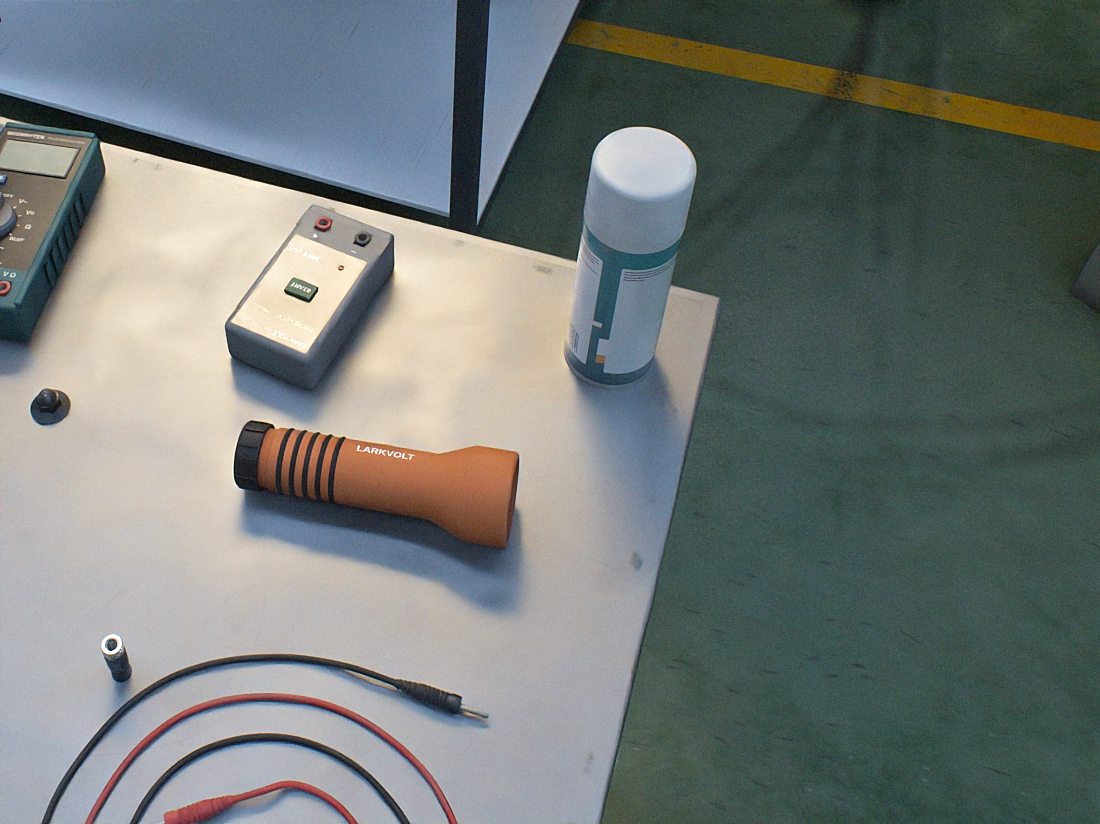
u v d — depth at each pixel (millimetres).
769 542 1788
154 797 773
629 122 2339
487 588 849
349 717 797
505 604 841
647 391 943
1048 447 1862
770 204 2193
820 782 1577
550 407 938
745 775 1587
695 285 2088
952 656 1670
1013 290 2048
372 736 790
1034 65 2381
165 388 967
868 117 2316
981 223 2141
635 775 1594
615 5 2554
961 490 1824
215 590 858
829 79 2384
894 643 1686
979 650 1674
